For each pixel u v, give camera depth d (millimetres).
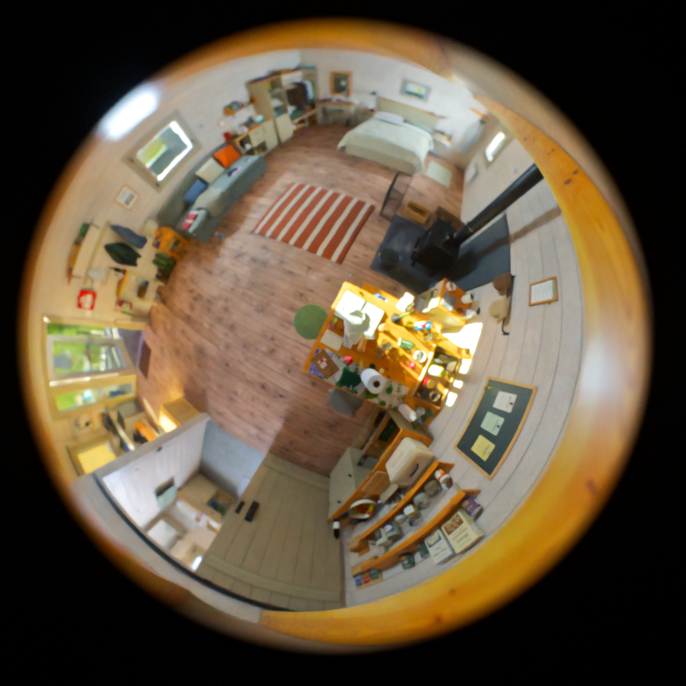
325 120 2092
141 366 1996
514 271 830
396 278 2038
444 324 1661
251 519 826
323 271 2048
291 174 2123
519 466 331
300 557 594
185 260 2070
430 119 1294
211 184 1668
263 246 2065
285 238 2059
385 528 671
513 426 499
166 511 820
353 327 1226
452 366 1210
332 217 2074
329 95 1337
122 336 2025
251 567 344
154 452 831
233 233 2078
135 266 1360
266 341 2018
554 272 425
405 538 563
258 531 730
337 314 1260
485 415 739
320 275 2046
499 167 878
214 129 971
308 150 2158
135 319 1660
